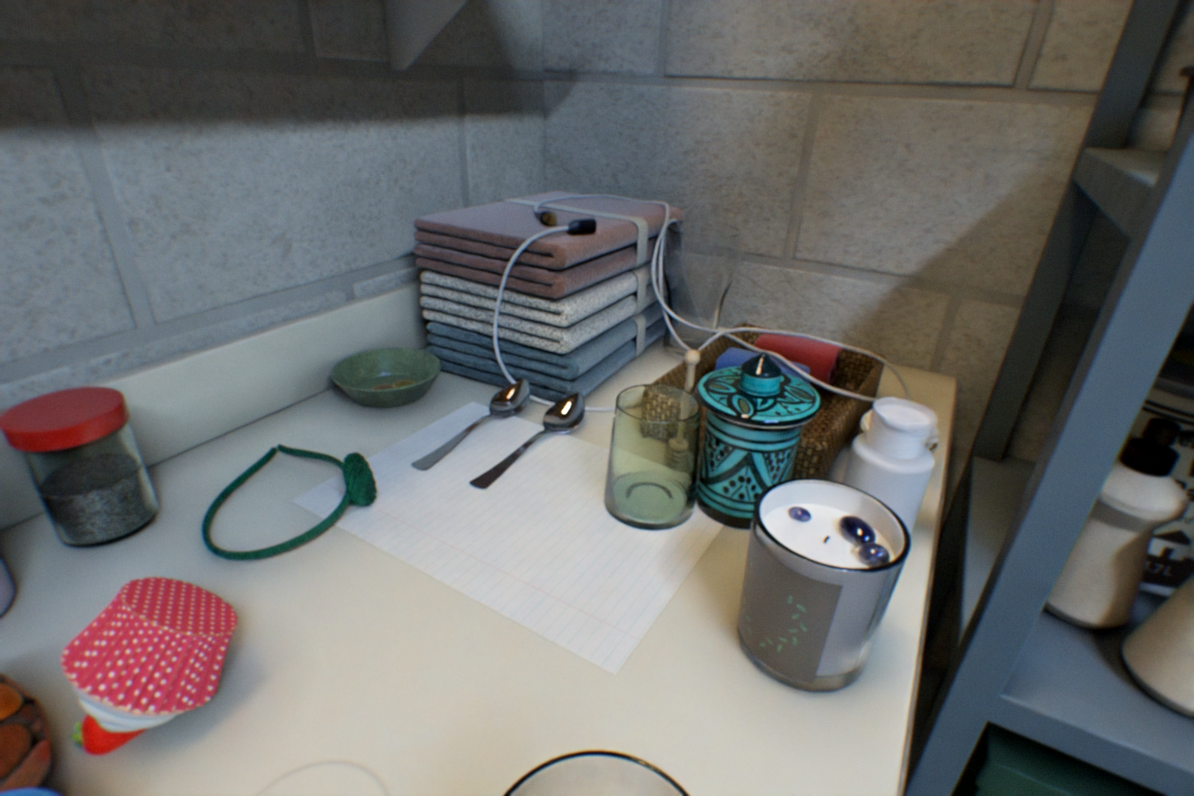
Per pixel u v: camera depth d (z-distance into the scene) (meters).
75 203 0.449
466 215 0.679
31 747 0.275
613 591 0.415
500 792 0.295
